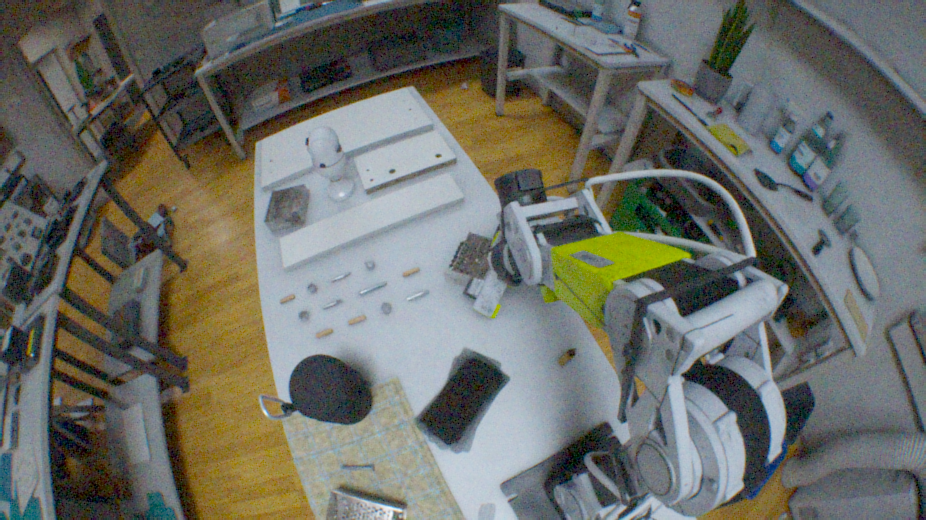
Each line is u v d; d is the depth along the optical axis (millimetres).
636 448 138
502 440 407
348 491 351
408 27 2435
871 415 453
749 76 806
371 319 507
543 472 372
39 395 254
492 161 1829
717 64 812
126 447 721
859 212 529
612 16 1289
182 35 1444
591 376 452
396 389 444
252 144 2048
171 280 1423
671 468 107
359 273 552
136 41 1185
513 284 398
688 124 843
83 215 635
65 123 1108
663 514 321
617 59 1054
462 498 363
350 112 798
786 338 841
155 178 1971
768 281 112
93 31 1704
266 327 495
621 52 1105
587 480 233
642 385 1148
